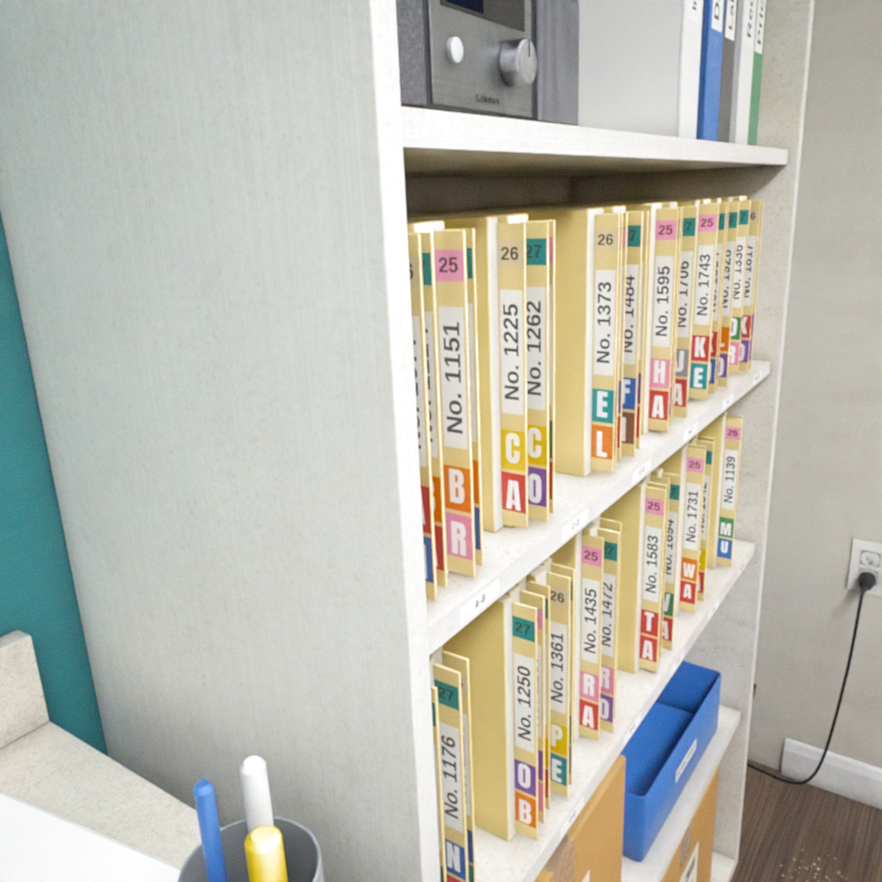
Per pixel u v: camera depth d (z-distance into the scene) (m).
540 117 0.660
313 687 0.508
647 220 0.725
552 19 0.656
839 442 1.548
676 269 0.814
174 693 0.613
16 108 0.527
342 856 0.540
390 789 0.491
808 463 1.592
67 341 0.567
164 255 0.479
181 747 0.630
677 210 0.777
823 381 1.535
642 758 1.228
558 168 0.855
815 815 1.674
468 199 1.049
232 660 0.554
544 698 0.678
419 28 0.504
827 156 1.431
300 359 0.435
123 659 0.646
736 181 1.142
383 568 0.442
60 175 0.518
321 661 0.496
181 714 0.616
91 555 0.631
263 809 0.379
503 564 0.566
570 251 0.680
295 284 0.422
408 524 0.430
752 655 1.323
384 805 0.498
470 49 0.558
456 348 0.497
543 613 0.652
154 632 0.606
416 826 0.486
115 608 0.631
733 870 1.444
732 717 1.348
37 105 0.512
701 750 1.244
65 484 0.624
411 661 0.451
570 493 0.694
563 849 0.780
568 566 0.769
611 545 0.771
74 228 0.525
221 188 0.435
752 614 1.304
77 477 0.610
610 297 0.683
